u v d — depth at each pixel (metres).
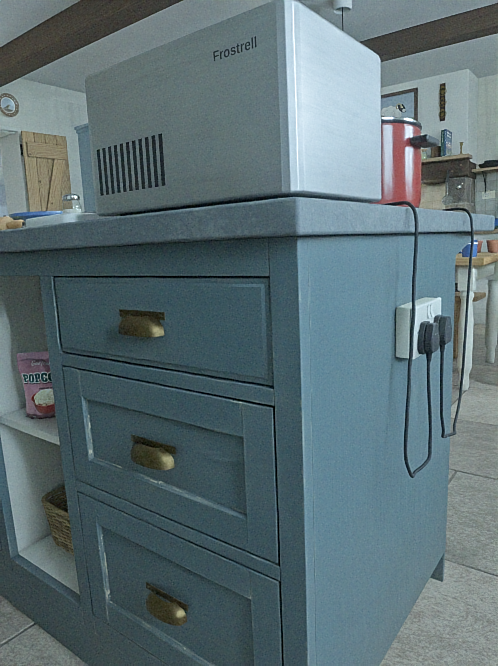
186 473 0.742
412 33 3.683
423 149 4.925
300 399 0.584
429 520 1.065
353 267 0.668
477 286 4.787
